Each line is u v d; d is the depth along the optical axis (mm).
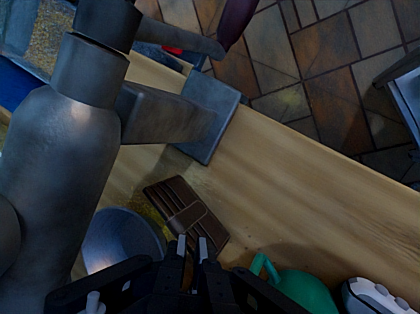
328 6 1005
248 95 1154
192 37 194
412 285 246
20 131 120
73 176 130
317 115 1054
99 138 132
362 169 253
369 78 974
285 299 128
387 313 232
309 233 277
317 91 1046
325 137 1050
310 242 277
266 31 1100
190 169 325
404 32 924
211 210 319
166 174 339
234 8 237
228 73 1180
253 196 297
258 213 296
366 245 257
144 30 145
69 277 192
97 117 131
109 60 124
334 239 268
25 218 131
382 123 971
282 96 1099
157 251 353
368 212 254
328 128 1043
